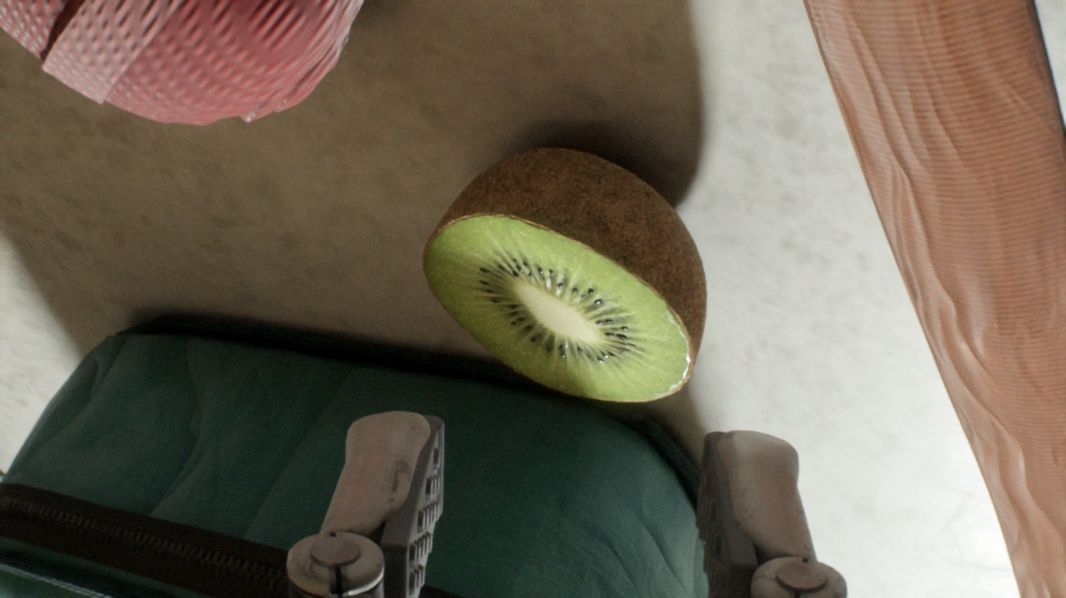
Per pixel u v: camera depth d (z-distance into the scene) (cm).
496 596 33.7
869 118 27.6
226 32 25.5
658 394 31.2
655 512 36.2
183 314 42.9
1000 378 30.9
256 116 28.3
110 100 27.7
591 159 30.3
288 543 35.6
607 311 29.8
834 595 19.5
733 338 34.3
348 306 39.3
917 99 26.5
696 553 37.9
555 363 31.8
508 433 36.2
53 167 39.9
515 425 36.3
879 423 34.5
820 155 29.2
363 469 22.0
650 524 36.0
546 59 30.2
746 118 29.3
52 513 38.1
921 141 27.2
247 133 35.6
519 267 29.9
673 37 28.5
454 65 31.3
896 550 38.0
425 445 22.7
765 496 21.6
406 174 34.5
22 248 43.8
